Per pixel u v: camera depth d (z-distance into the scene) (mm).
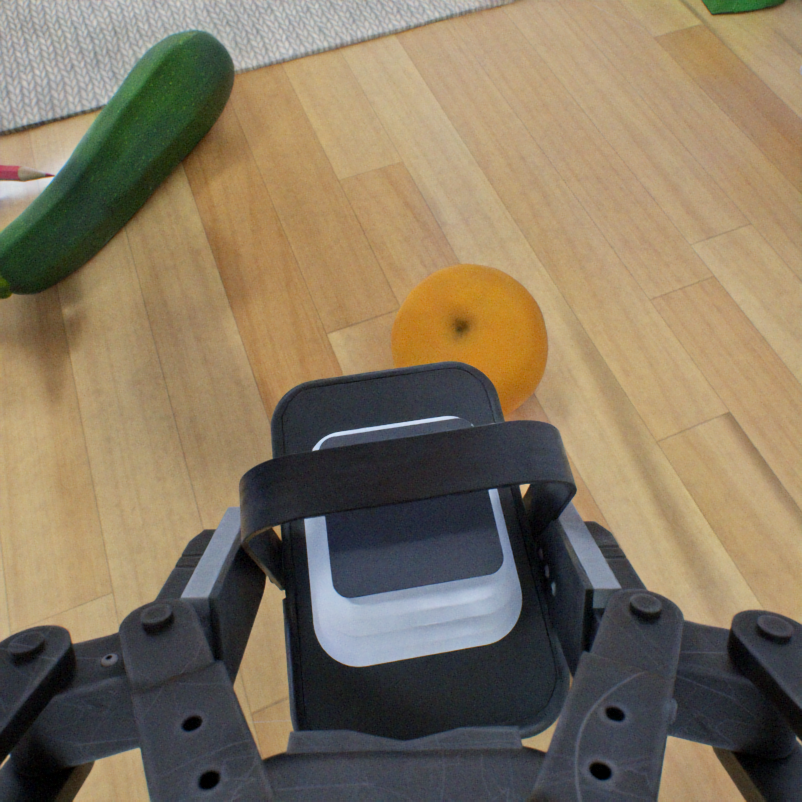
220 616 113
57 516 279
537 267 344
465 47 433
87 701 97
